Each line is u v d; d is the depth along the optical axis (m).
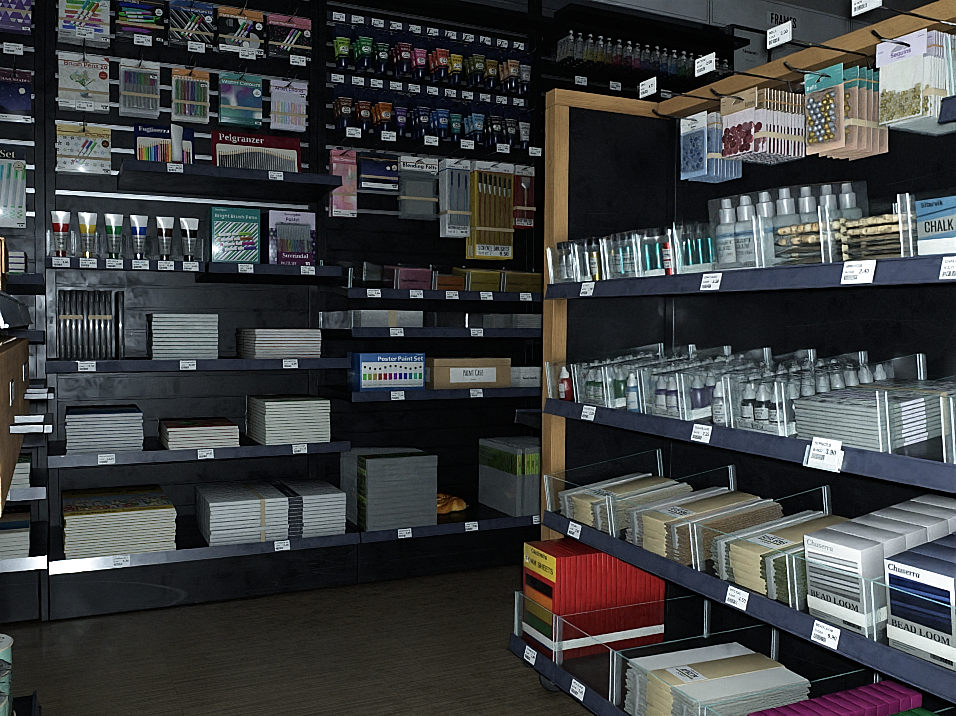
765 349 1.792
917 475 1.070
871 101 1.479
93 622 2.412
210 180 2.794
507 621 2.466
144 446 2.713
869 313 1.553
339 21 3.178
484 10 3.325
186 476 3.016
